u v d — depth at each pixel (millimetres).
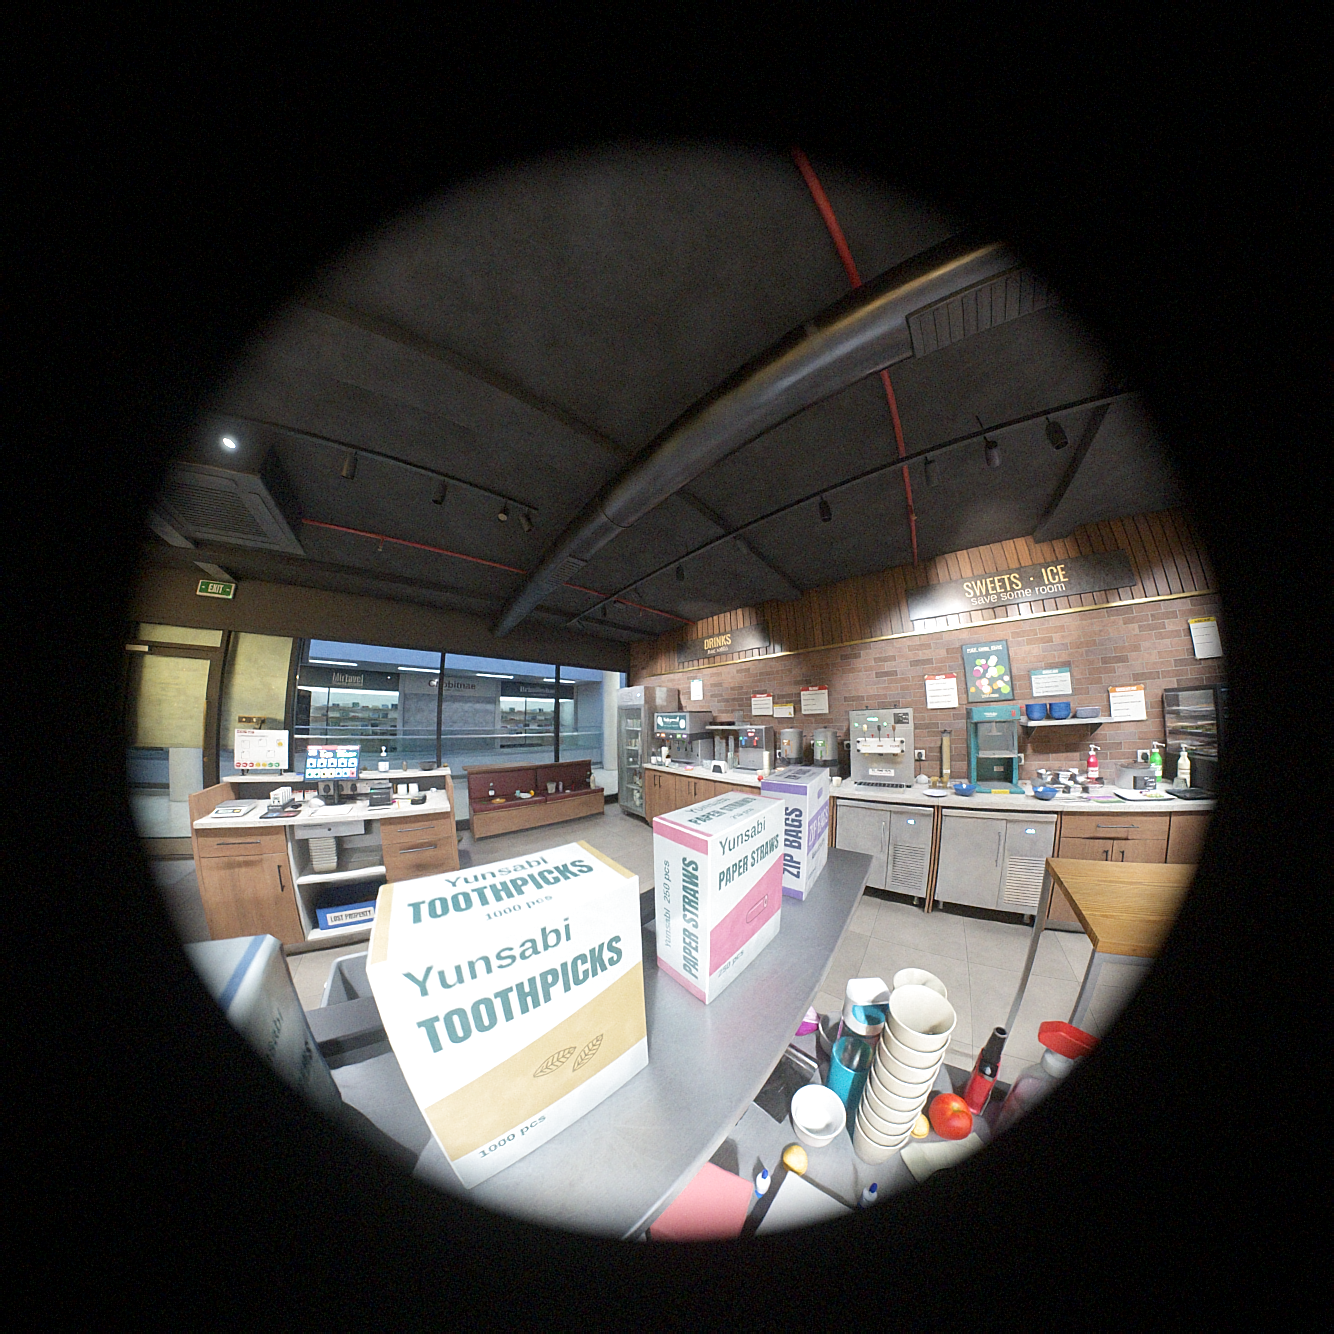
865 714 2224
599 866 158
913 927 1404
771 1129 215
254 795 1077
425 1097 53
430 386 748
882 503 1615
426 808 1569
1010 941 1009
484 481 1420
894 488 1460
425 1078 56
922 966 1085
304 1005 612
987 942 1075
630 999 132
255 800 978
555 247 440
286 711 1952
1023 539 1598
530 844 3033
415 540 1843
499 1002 86
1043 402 647
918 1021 204
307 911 994
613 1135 83
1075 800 1024
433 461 1191
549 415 1009
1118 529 1042
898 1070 165
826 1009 987
